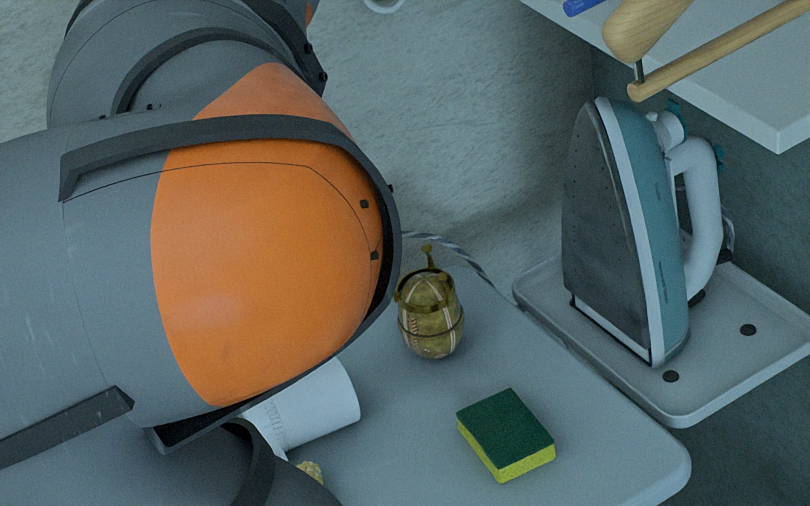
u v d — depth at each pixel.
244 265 0.616
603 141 1.327
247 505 0.699
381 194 0.689
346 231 0.641
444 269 1.590
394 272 0.684
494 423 1.381
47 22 1.284
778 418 1.671
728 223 1.526
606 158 1.333
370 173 0.661
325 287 0.635
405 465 1.391
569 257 1.478
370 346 1.517
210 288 0.614
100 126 0.653
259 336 0.628
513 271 1.754
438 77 1.549
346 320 0.654
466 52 1.553
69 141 0.645
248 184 0.621
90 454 0.664
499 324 1.513
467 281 1.569
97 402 0.633
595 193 1.377
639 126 1.354
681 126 1.383
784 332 1.487
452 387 1.457
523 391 1.439
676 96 1.550
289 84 0.703
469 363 1.478
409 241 1.639
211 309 0.617
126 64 0.763
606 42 0.638
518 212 1.711
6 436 0.651
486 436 1.371
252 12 0.819
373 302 0.700
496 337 1.500
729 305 1.526
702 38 1.155
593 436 1.384
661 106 1.581
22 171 0.636
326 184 0.638
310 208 0.629
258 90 0.685
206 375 0.633
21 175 0.634
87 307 0.615
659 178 1.382
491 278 1.740
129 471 0.681
